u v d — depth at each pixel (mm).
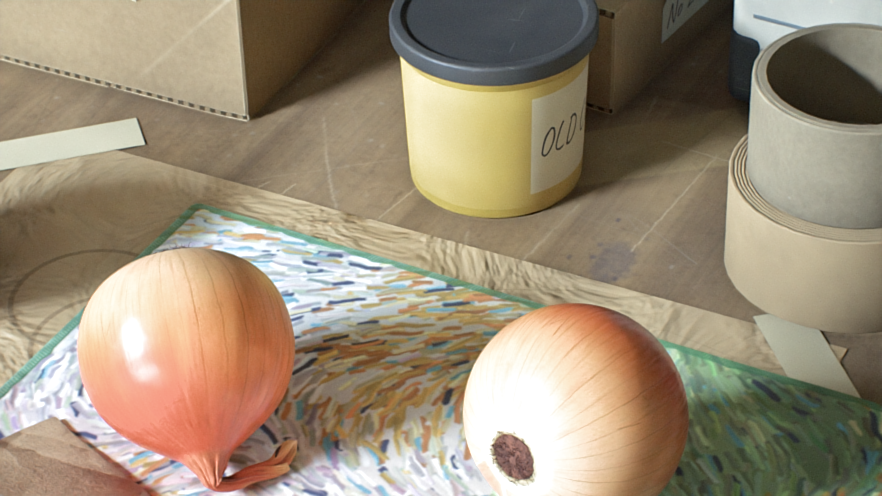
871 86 1082
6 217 1136
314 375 1036
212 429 953
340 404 1021
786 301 1053
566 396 899
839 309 1044
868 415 1006
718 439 997
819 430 999
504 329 934
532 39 1091
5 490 971
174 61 1193
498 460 918
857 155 1009
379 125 1190
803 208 1033
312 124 1193
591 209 1130
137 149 1179
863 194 1020
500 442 915
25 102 1215
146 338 940
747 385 1024
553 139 1107
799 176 1026
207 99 1197
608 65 1176
